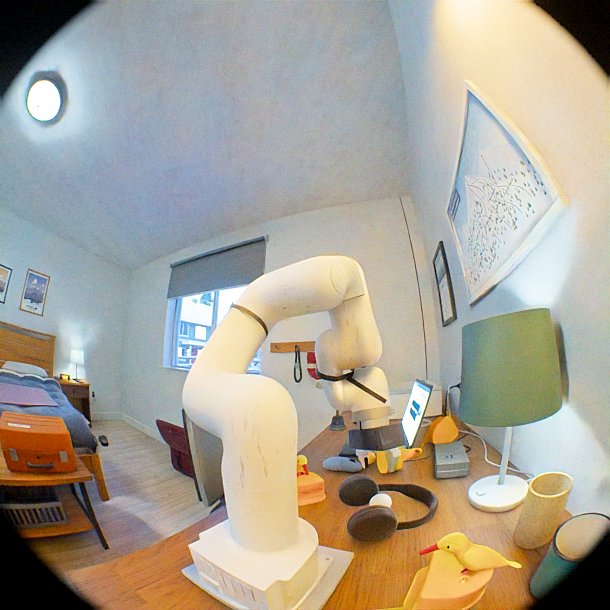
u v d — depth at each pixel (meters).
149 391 2.313
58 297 1.760
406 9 0.276
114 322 2.685
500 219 0.430
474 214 0.589
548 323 0.232
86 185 1.198
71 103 0.443
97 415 2.057
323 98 0.973
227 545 0.145
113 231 1.986
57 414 0.647
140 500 0.860
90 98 0.511
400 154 1.369
